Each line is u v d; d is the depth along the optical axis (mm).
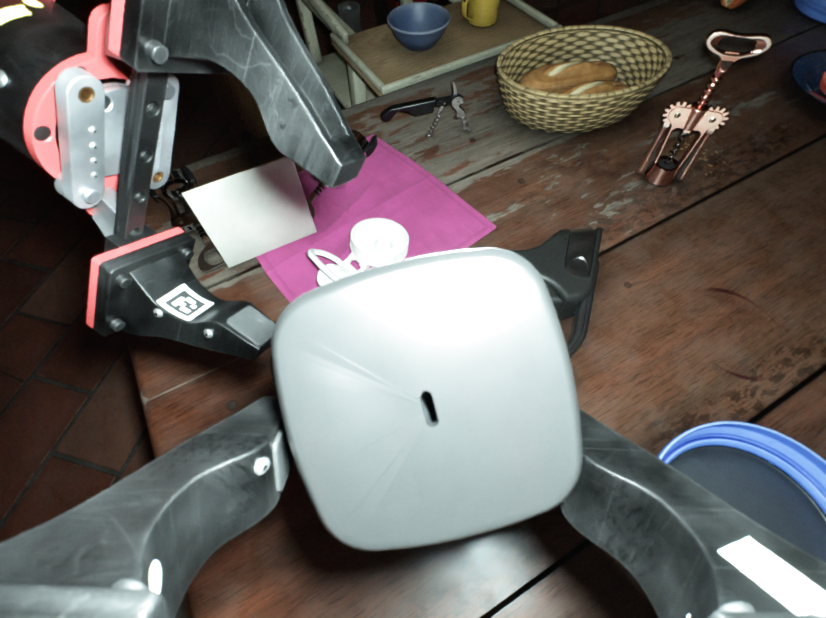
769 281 503
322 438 97
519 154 642
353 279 93
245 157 652
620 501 97
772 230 544
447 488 98
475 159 634
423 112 626
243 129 1575
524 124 665
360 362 95
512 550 366
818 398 428
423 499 98
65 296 1485
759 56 757
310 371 95
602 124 646
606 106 606
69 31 152
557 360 94
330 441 97
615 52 700
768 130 650
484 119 684
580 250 474
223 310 195
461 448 97
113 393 1288
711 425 384
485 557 364
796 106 678
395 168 627
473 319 93
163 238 201
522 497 98
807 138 637
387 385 95
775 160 614
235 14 120
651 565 93
